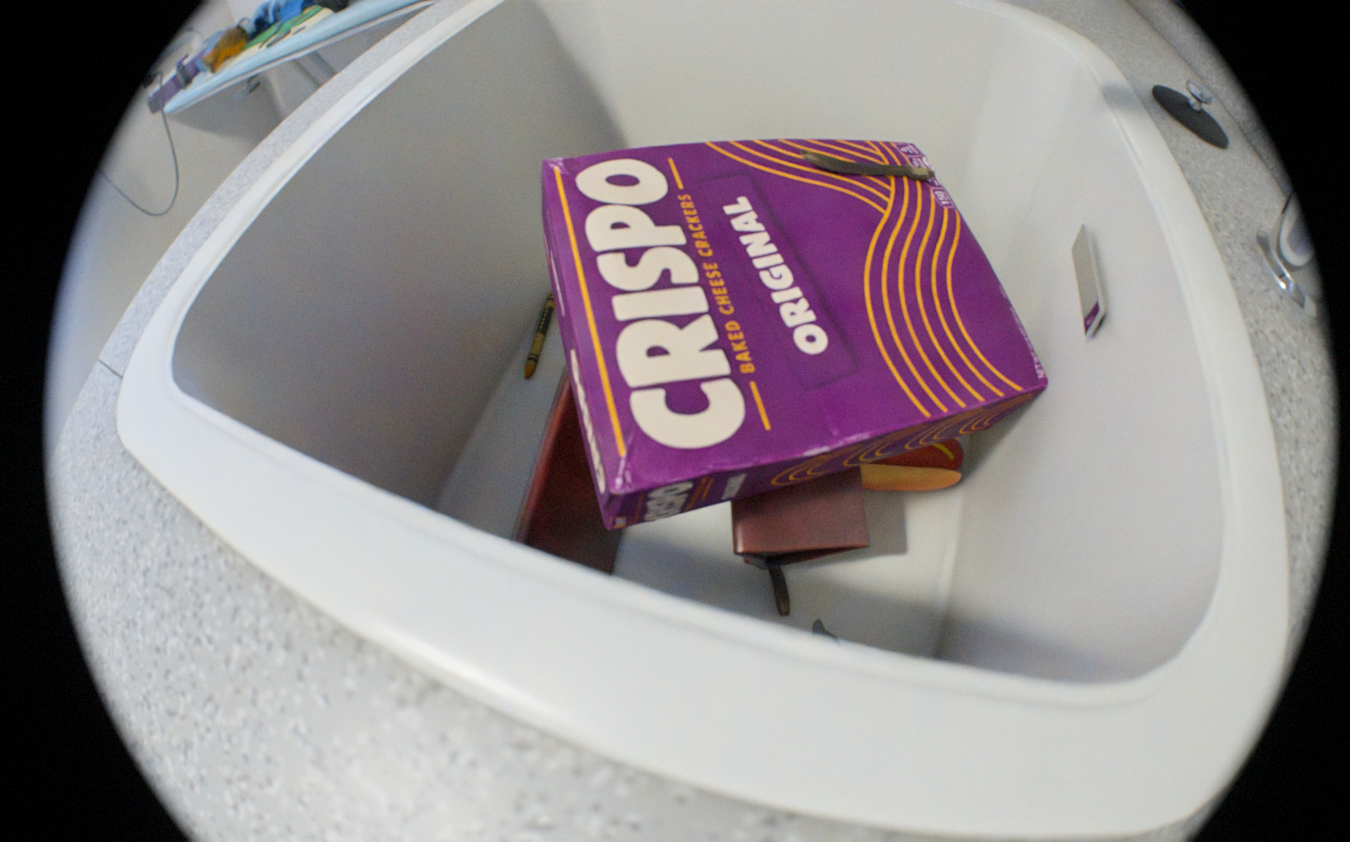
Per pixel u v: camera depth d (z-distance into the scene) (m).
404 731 0.097
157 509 0.128
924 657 0.306
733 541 0.269
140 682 0.098
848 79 0.335
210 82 0.584
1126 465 0.159
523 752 0.095
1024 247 0.320
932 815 0.077
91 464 0.143
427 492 0.367
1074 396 0.216
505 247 0.394
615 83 0.391
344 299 0.267
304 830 0.083
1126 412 0.166
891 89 0.329
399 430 0.332
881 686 0.091
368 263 0.278
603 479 0.215
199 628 0.108
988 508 0.297
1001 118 0.309
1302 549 0.089
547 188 0.243
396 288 0.304
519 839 0.086
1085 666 0.129
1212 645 0.081
